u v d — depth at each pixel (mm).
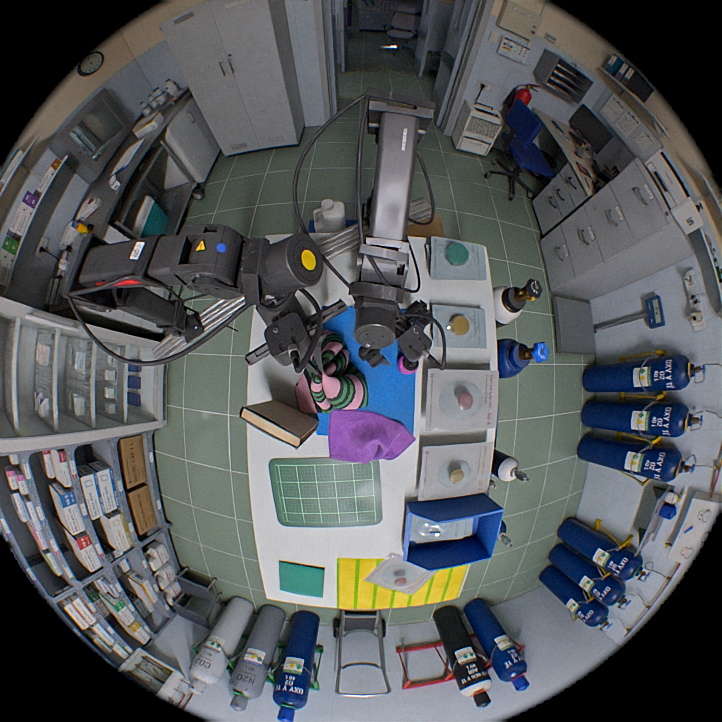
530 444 1475
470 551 506
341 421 617
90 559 412
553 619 688
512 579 1301
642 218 549
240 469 1453
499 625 844
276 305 306
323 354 461
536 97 957
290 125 1481
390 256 316
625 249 762
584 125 839
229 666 487
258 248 250
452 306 624
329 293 665
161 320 429
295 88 1250
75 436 598
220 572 1320
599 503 1137
